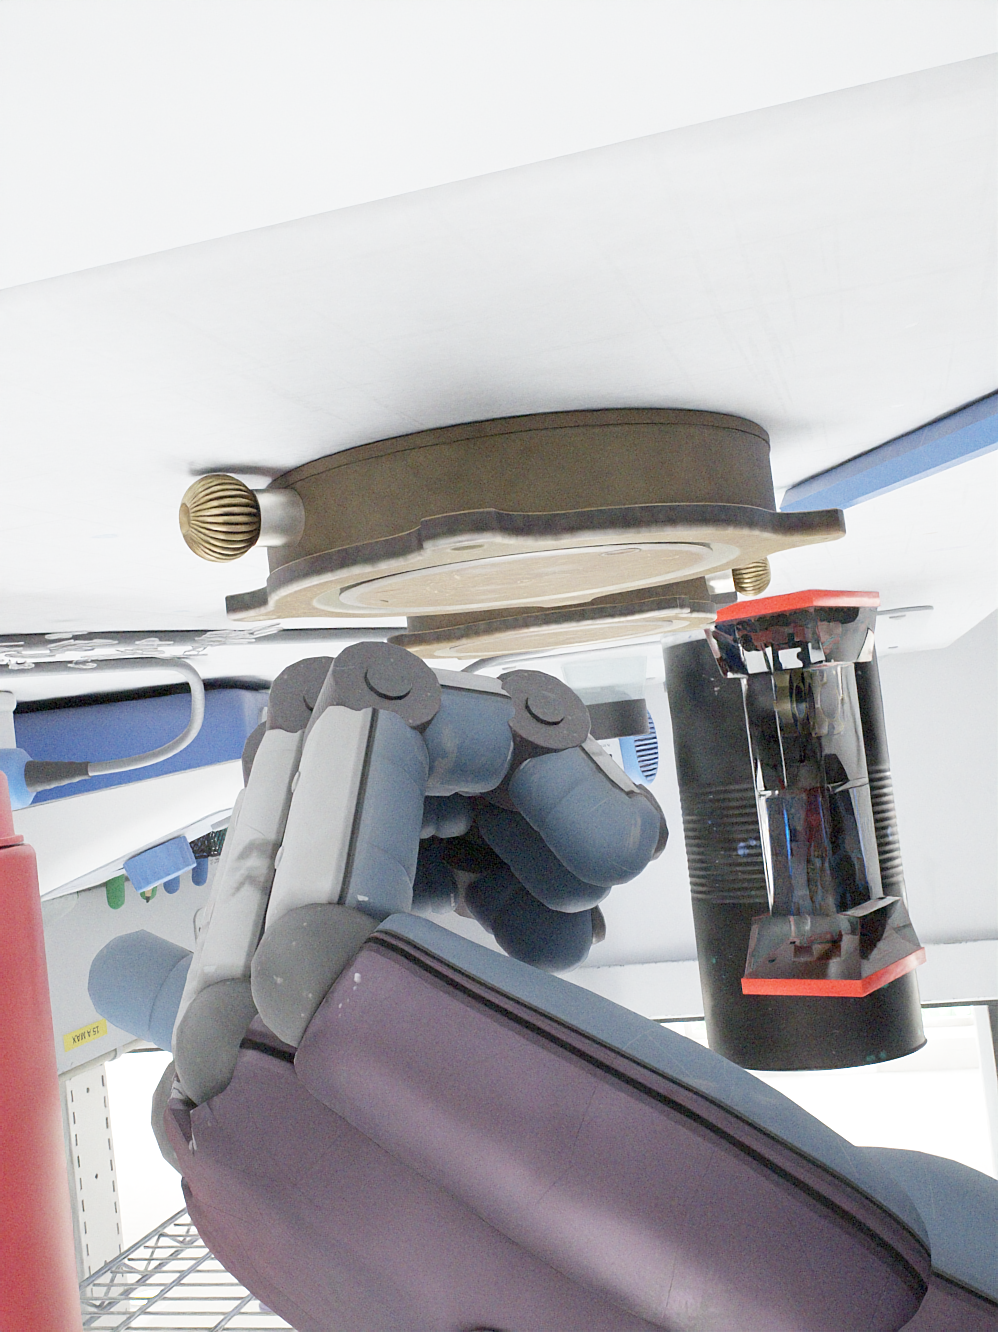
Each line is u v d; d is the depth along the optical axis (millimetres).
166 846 615
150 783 582
